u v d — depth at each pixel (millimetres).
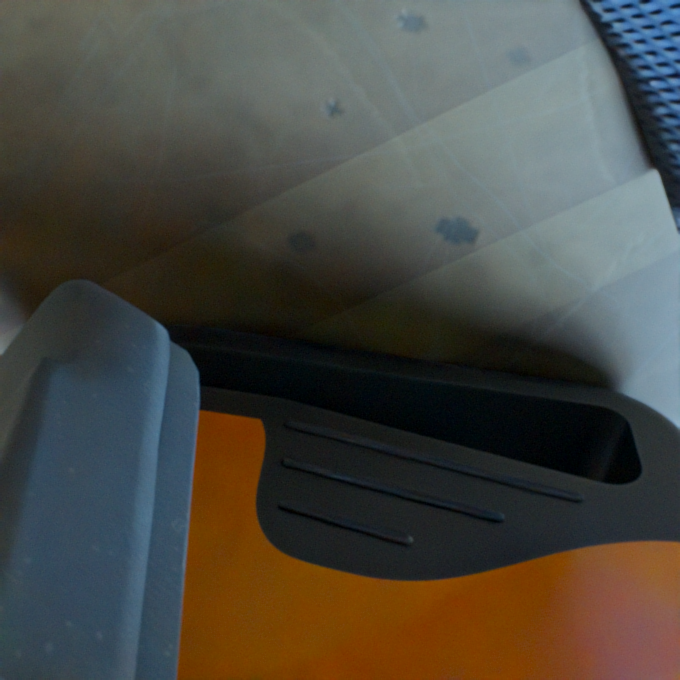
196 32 122
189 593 103
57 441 79
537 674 102
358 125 127
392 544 112
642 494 125
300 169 130
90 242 134
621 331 140
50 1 120
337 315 139
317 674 98
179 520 83
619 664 104
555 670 103
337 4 121
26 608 67
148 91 125
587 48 123
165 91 125
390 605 106
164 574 78
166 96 126
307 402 136
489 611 107
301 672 98
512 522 118
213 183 131
